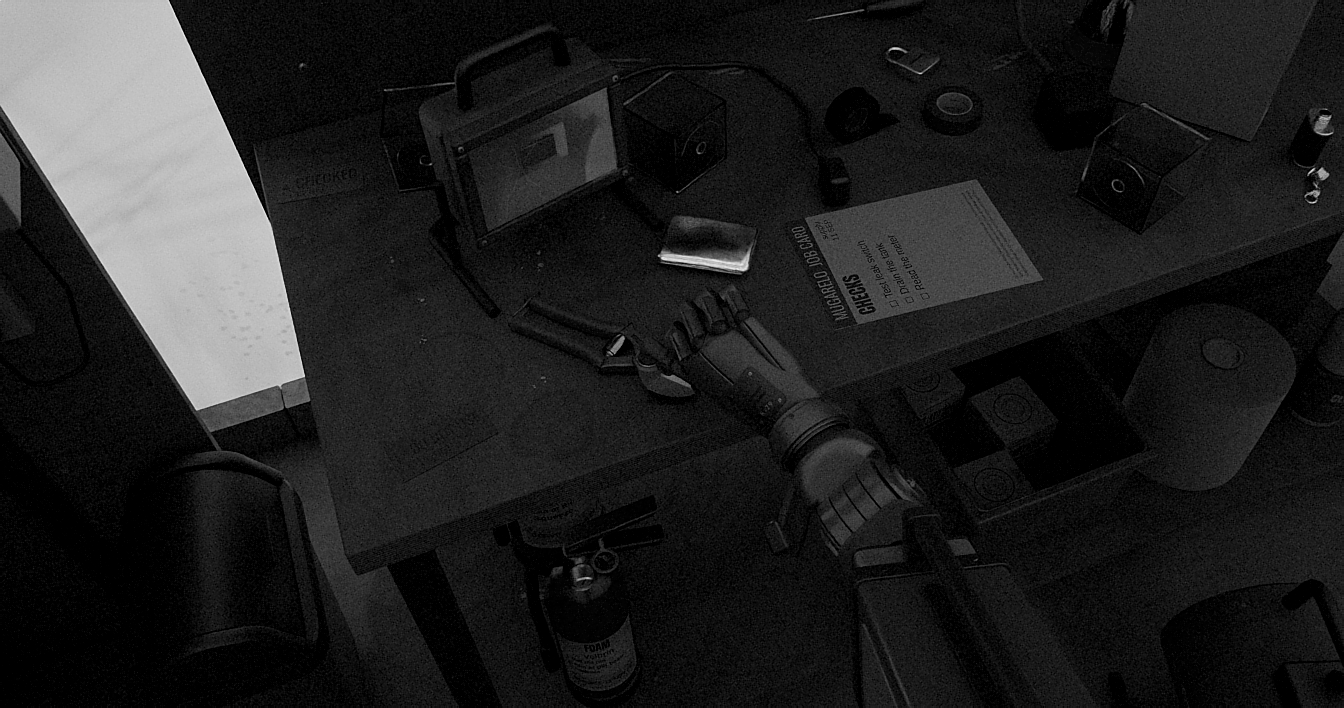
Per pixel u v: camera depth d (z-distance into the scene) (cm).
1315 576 180.2
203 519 139.0
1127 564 183.0
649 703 154.4
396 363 102.3
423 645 179.4
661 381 98.3
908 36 130.1
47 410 135.4
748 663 157.4
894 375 100.6
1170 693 169.1
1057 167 114.9
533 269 109.0
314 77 120.6
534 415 97.8
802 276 106.9
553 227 112.6
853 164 116.6
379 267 110.1
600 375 100.3
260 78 118.4
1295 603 141.2
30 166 111.8
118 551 146.8
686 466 178.8
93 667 169.0
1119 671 171.7
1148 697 168.9
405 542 91.5
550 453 95.2
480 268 109.4
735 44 130.6
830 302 104.5
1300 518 186.9
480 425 97.3
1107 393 163.3
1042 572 164.3
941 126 118.3
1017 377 177.2
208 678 131.4
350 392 100.4
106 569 155.5
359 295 107.9
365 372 101.8
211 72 115.9
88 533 151.3
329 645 146.9
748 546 169.2
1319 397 173.4
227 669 131.5
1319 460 174.3
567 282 107.8
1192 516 169.1
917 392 176.2
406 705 173.2
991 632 55.3
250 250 178.5
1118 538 167.3
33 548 152.1
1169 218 109.6
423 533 91.5
